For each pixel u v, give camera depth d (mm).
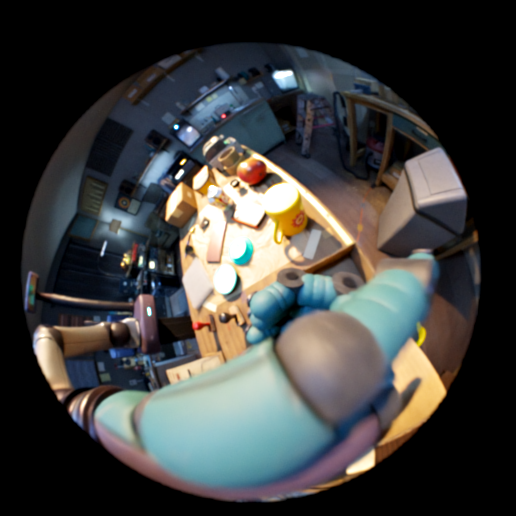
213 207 504
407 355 59
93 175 723
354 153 719
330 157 1032
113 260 1534
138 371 1123
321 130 1110
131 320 395
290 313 64
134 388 901
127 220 1878
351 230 887
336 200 979
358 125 586
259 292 51
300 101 601
